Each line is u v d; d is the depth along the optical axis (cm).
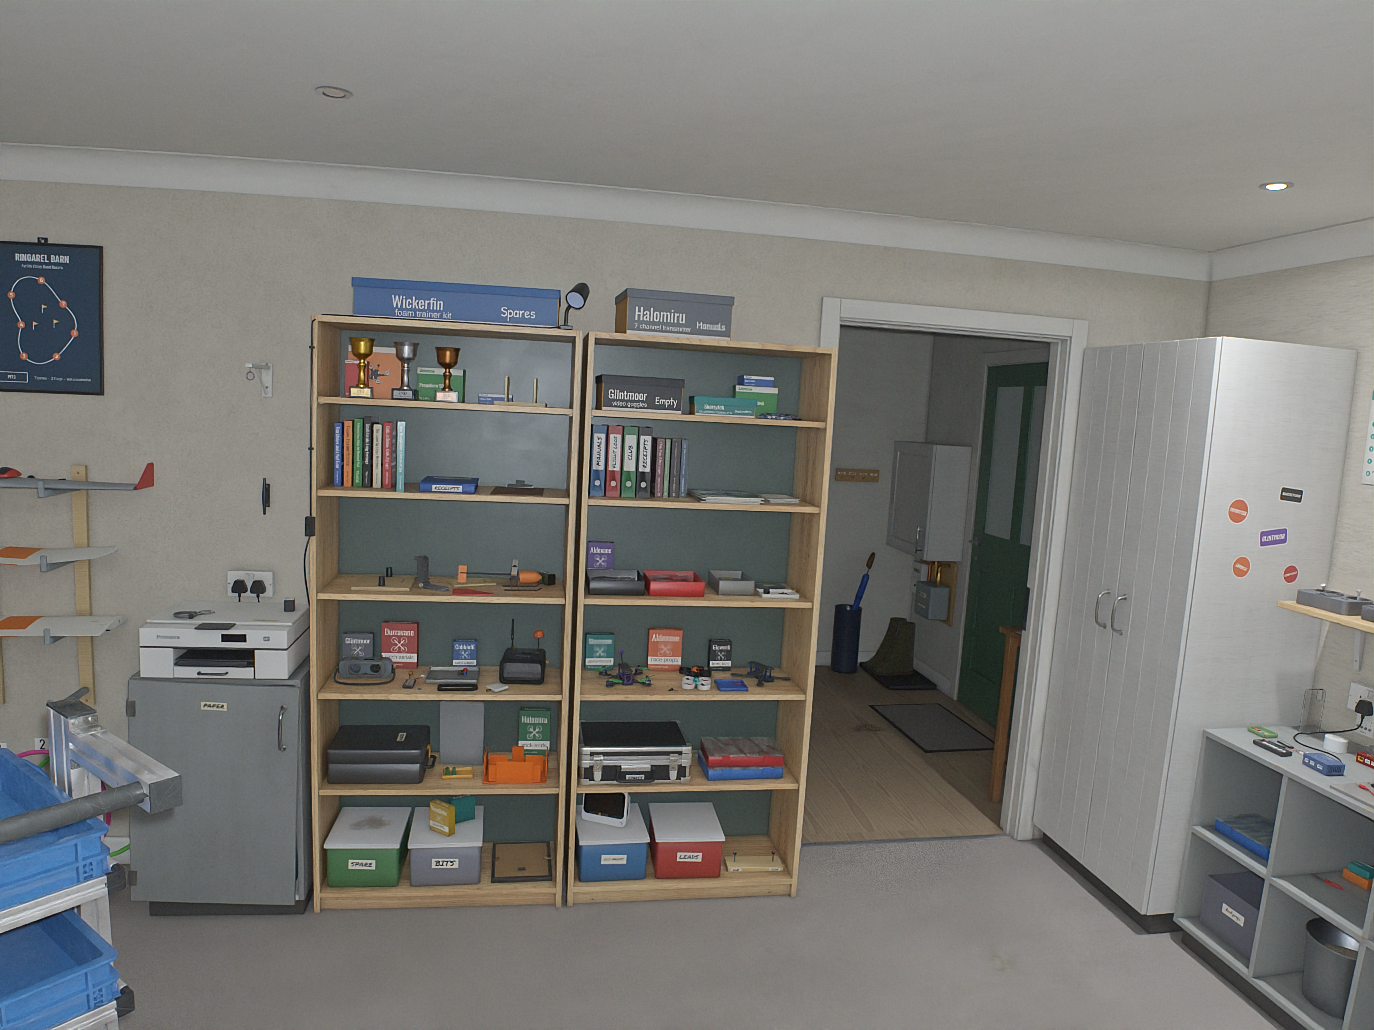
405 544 304.4
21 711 290.6
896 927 293.4
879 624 610.4
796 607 297.0
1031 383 471.1
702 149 245.3
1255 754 259.4
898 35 163.4
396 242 291.9
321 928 273.9
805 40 168.5
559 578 314.8
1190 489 277.6
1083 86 181.1
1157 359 294.5
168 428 287.4
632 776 297.4
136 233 278.0
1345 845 254.4
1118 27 152.5
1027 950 282.4
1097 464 325.8
